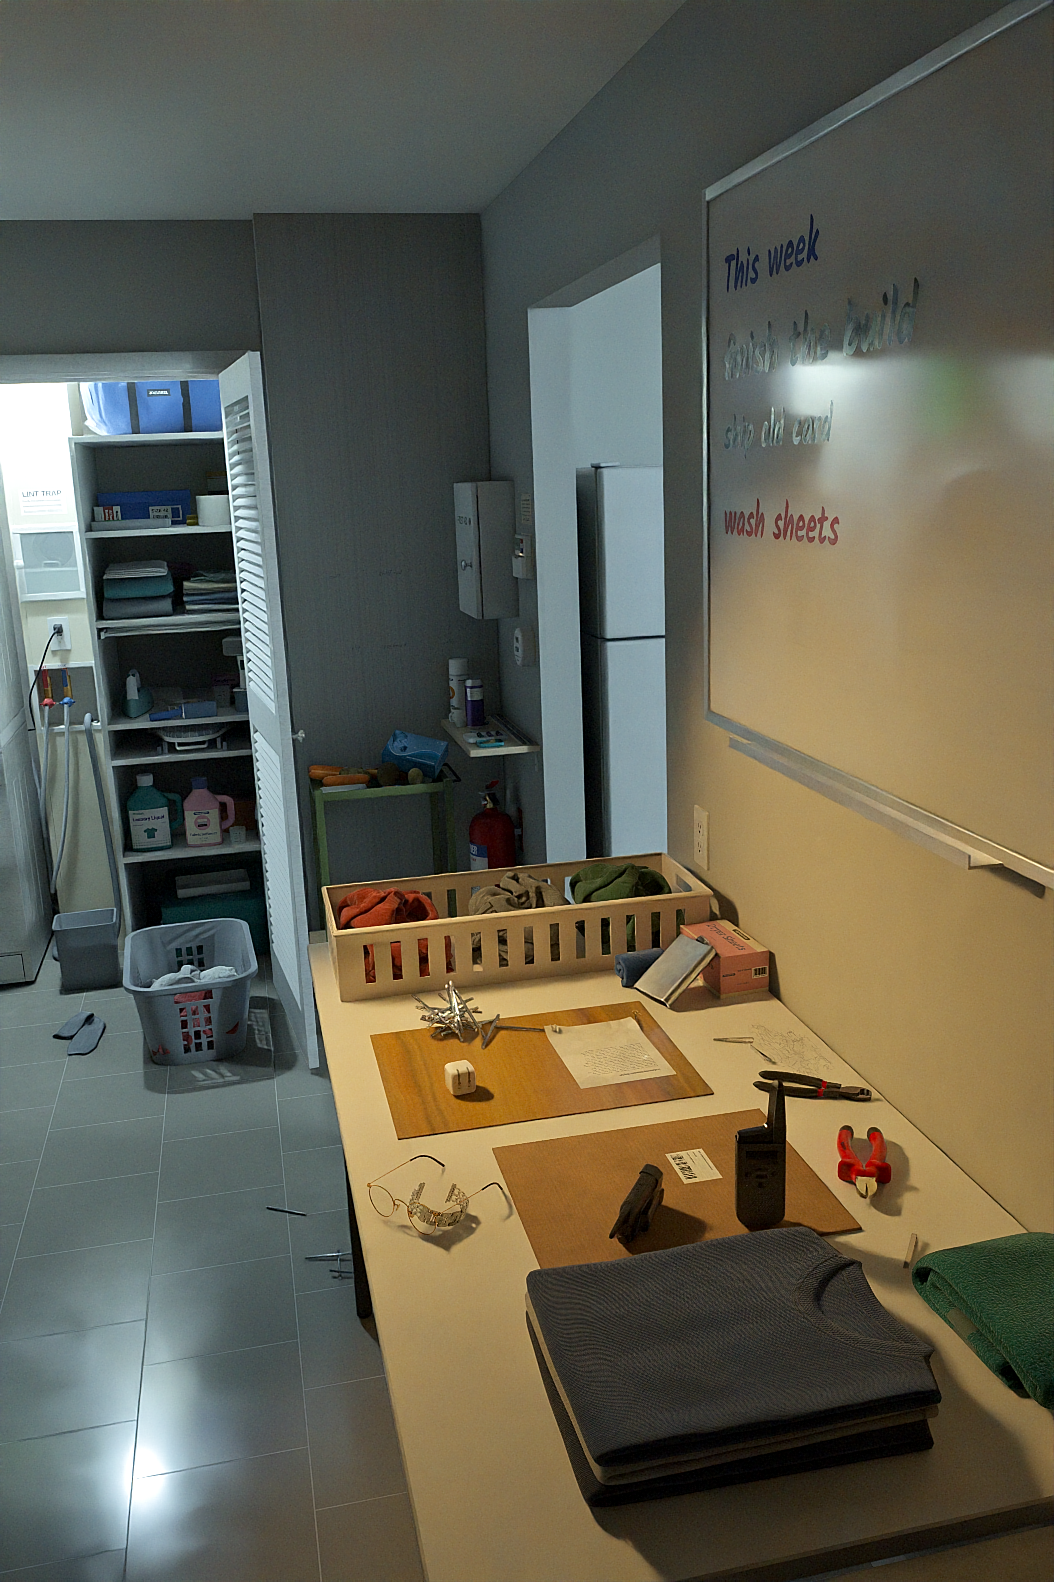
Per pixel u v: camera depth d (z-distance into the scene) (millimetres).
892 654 1679
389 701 4195
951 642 1538
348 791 3887
